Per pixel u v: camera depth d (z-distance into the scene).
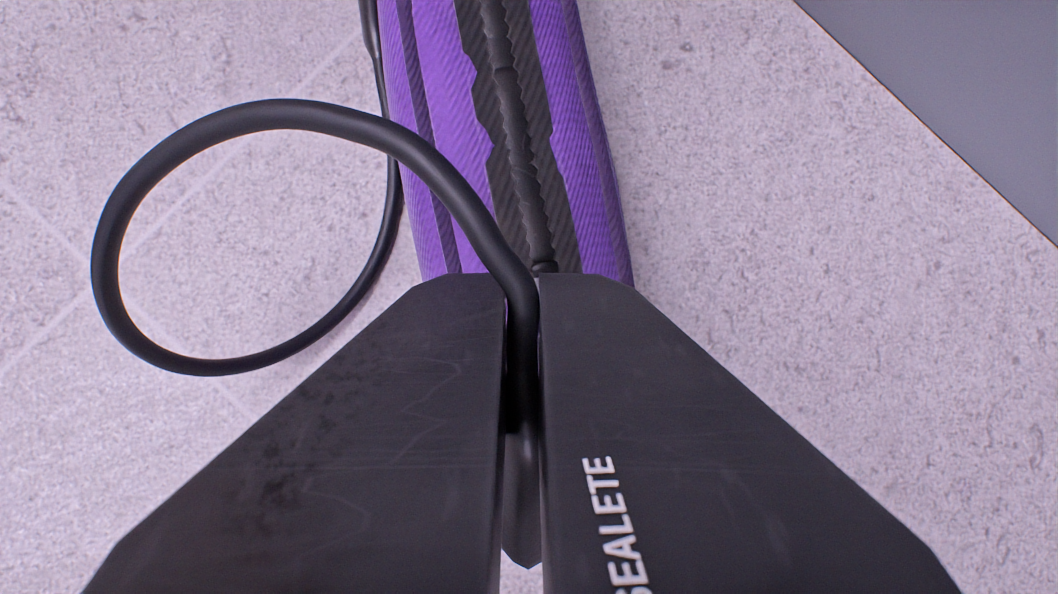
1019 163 0.227
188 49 0.227
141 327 0.220
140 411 0.218
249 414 0.220
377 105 0.230
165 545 0.060
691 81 0.239
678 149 0.237
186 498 0.066
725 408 0.078
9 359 0.216
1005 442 0.237
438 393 0.081
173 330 0.220
